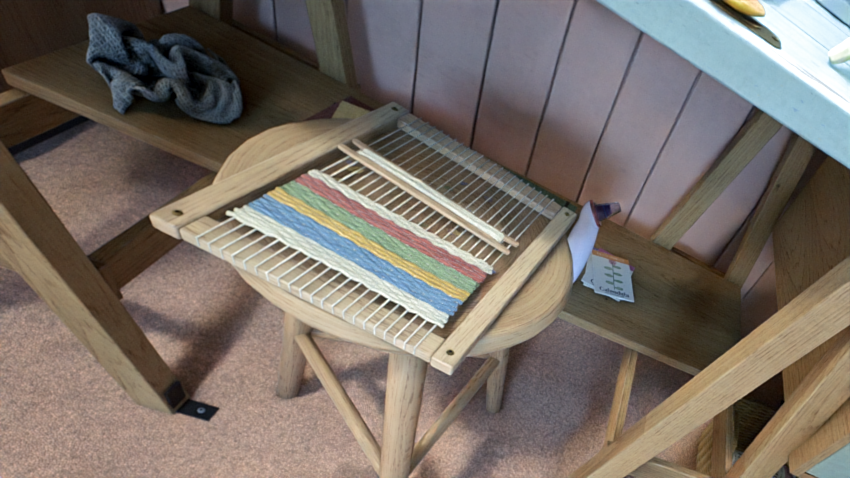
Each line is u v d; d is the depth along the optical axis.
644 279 0.980
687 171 1.064
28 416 0.621
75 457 0.621
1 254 0.532
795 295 0.809
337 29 0.808
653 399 1.159
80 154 0.826
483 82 0.961
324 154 0.449
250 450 0.716
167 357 0.729
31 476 0.594
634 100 0.963
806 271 0.805
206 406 0.716
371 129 0.495
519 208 0.557
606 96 0.962
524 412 0.972
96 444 0.638
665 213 1.144
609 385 1.117
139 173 0.858
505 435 0.925
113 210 0.804
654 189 1.101
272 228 0.382
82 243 0.756
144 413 0.679
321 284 0.378
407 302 0.404
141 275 0.771
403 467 0.577
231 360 0.768
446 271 0.439
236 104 0.701
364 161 0.455
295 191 0.410
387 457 0.558
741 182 1.075
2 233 0.465
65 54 0.641
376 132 0.503
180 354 0.739
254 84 0.767
